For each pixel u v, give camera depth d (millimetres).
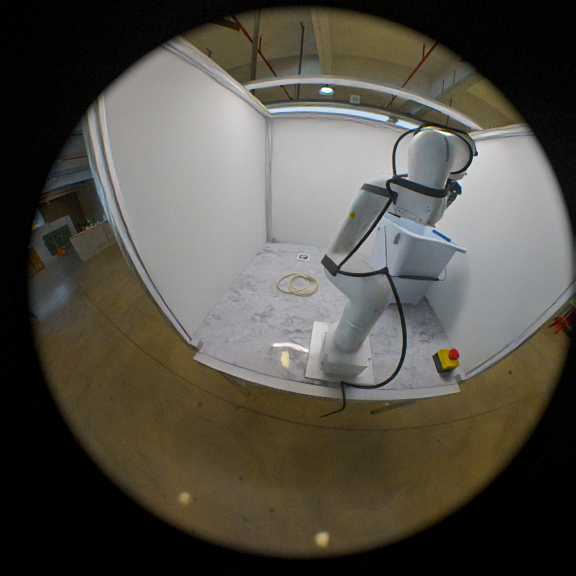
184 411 693
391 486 386
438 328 500
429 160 133
